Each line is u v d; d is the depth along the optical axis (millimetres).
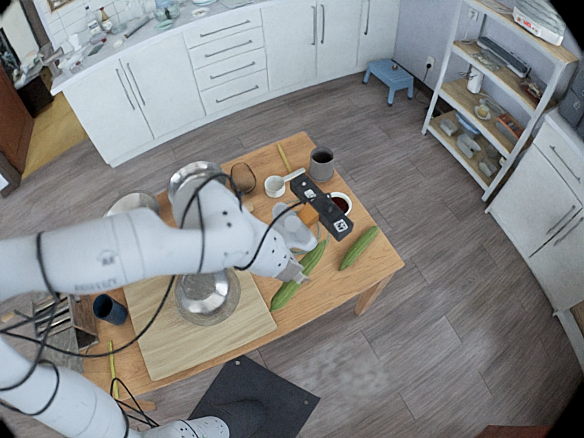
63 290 233
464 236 1590
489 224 1615
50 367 231
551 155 1007
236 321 813
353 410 1180
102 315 794
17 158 2092
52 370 227
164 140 2122
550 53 801
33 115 2738
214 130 2152
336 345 1354
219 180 1070
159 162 2031
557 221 1086
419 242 1597
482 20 1347
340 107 2205
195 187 314
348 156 1943
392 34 2152
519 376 1112
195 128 2183
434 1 1612
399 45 2233
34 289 229
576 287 1016
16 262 209
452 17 1562
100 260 235
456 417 1079
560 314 1205
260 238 390
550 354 1124
